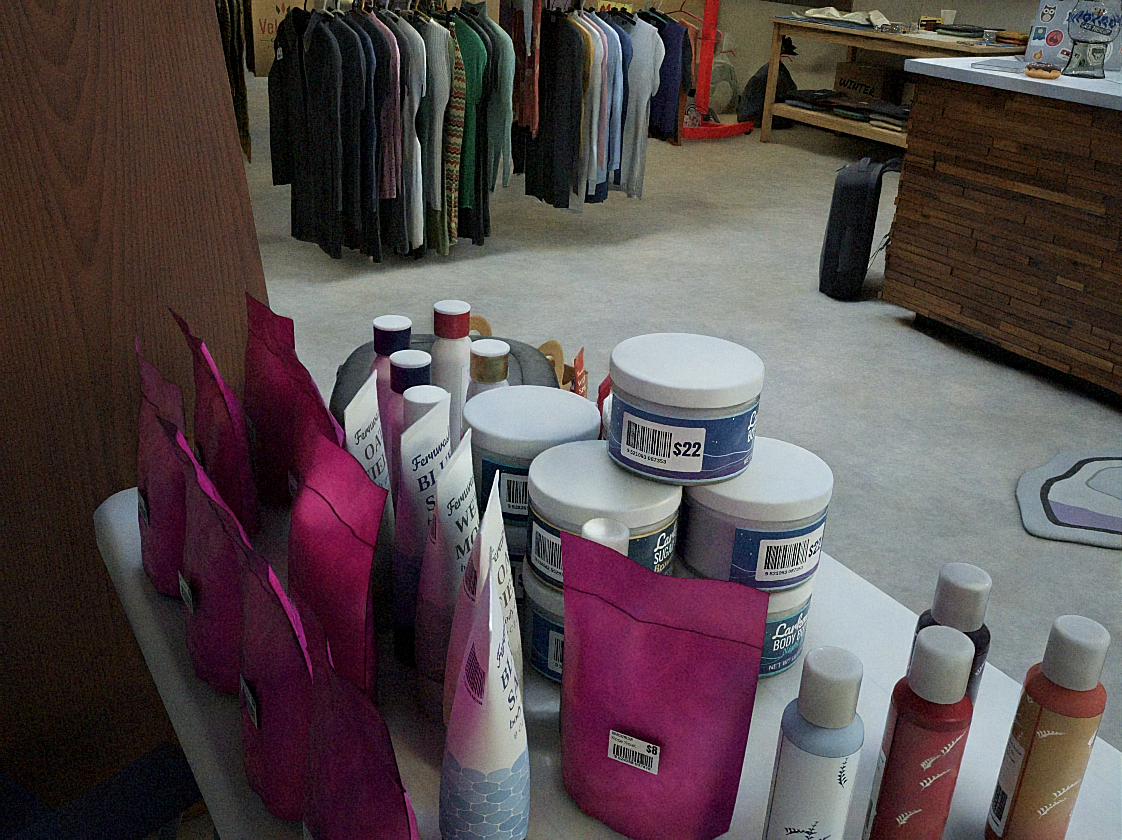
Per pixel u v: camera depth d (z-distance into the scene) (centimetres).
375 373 89.8
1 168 124.6
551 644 86.5
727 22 837.0
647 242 486.6
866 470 292.6
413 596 86.1
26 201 127.1
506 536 94.0
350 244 442.1
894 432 315.5
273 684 70.4
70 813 92.5
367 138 405.9
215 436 100.7
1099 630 230.0
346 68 396.4
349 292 405.4
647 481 84.9
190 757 82.0
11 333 131.6
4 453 136.3
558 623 85.5
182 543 92.9
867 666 92.1
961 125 360.1
